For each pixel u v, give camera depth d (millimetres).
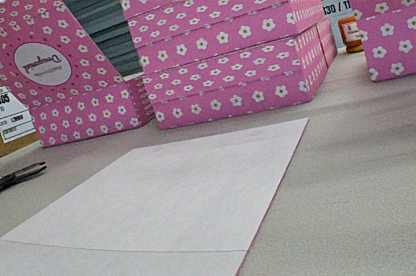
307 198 198
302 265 141
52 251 197
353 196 185
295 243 158
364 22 397
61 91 546
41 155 528
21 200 320
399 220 151
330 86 457
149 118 574
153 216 220
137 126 541
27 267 180
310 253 148
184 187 257
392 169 200
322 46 582
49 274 169
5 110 777
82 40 478
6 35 466
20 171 410
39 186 357
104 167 372
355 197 183
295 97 415
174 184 268
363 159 225
